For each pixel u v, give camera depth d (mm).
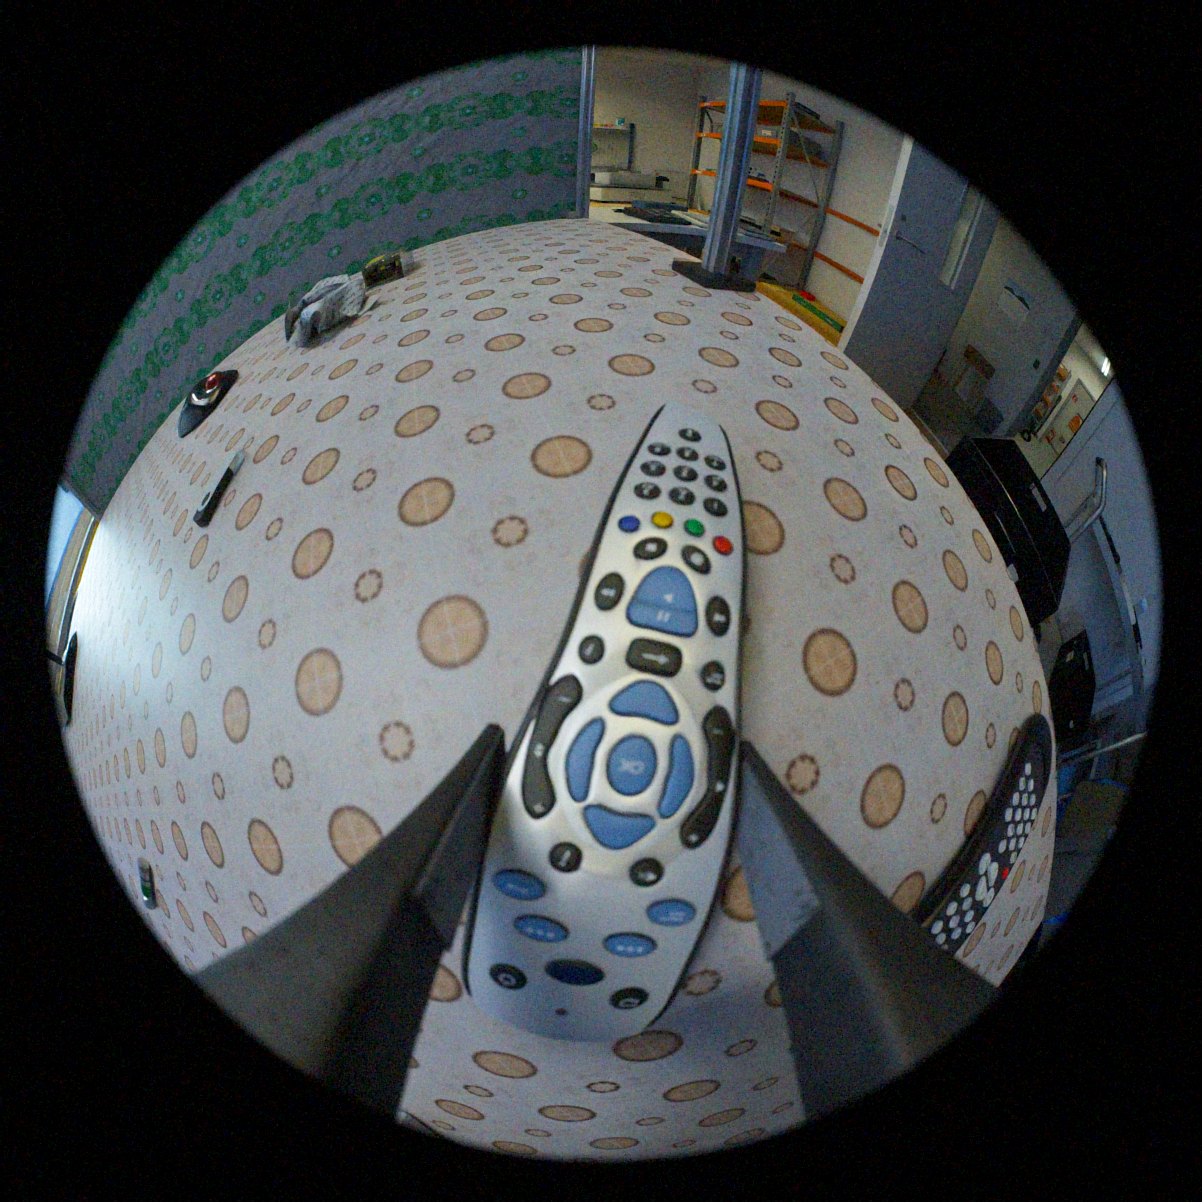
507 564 128
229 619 114
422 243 374
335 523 134
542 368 175
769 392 177
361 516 135
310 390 181
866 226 849
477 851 66
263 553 128
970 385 1714
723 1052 52
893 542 141
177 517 141
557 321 201
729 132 82
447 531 133
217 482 136
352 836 88
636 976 57
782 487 148
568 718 84
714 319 214
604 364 178
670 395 168
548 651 117
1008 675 115
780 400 175
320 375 189
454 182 269
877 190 505
